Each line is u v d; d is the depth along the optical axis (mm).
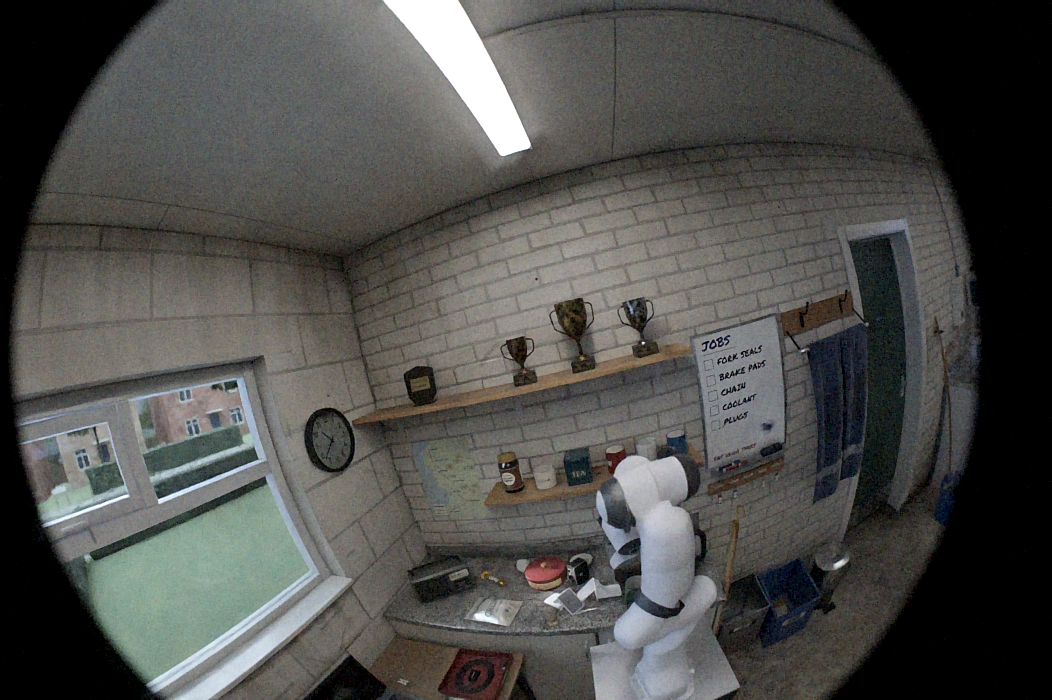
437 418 1505
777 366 1057
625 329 1255
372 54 433
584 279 1282
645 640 427
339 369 1409
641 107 795
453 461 1499
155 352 571
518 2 363
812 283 973
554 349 1338
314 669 620
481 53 471
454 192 1248
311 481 1072
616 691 478
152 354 559
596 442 1321
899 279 790
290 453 1020
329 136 657
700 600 453
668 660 437
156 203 475
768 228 1024
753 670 600
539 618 949
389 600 1181
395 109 648
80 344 295
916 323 674
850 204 811
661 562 451
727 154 1036
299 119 541
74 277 263
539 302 1338
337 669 629
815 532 980
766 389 1080
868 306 952
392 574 1280
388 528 1391
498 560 1430
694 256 1147
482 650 975
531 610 1007
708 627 578
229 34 199
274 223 968
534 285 1339
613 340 1272
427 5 308
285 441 1019
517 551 1430
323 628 785
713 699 293
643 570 491
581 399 1324
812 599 668
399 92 587
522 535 1449
